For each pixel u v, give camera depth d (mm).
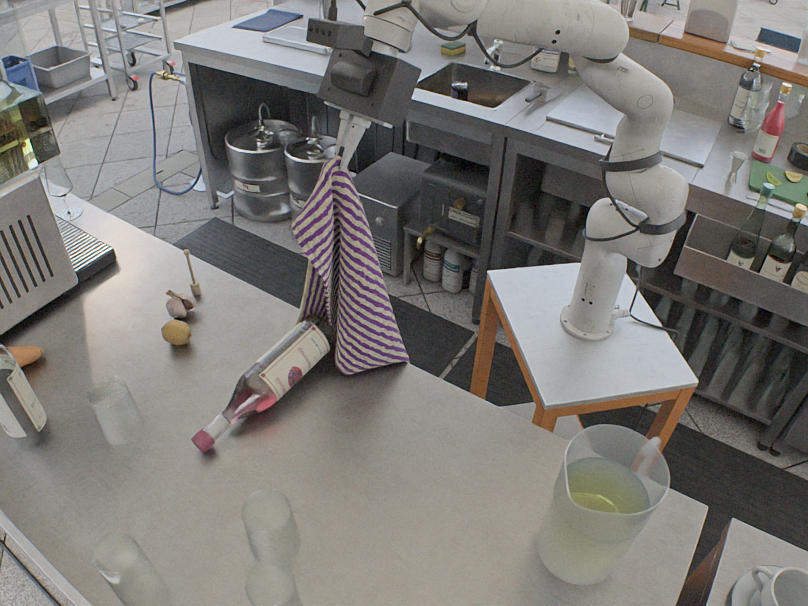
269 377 980
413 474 925
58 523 833
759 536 832
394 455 952
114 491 882
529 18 866
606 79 971
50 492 873
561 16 845
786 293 1536
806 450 1879
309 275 1023
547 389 1207
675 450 2017
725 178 1660
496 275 1483
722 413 2146
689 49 1980
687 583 941
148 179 3371
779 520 1790
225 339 1140
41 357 1089
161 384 1051
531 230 2179
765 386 2076
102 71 4160
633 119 983
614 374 1240
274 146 2930
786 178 1660
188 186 3310
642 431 2080
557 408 1192
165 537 830
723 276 1624
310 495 893
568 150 1807
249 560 810
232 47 2444
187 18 5946
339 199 910
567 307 1383
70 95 4387
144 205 3159
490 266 2283
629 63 954
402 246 2635
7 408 867
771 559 802
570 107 1980
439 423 1001
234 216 3081
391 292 2645
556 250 2097
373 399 1038
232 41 2508
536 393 1230
